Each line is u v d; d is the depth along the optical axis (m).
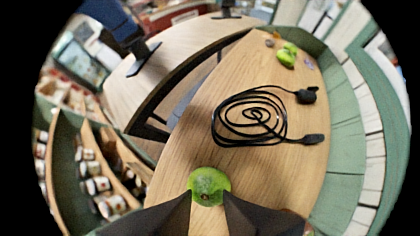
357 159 0.055
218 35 0.232
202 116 0.153
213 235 0.100
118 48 0.435
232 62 0.187
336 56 0.119
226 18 0.312
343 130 0.108
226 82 0.170
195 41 0.220
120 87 0.179
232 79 0.173
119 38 0.075
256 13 1.670
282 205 0.114
